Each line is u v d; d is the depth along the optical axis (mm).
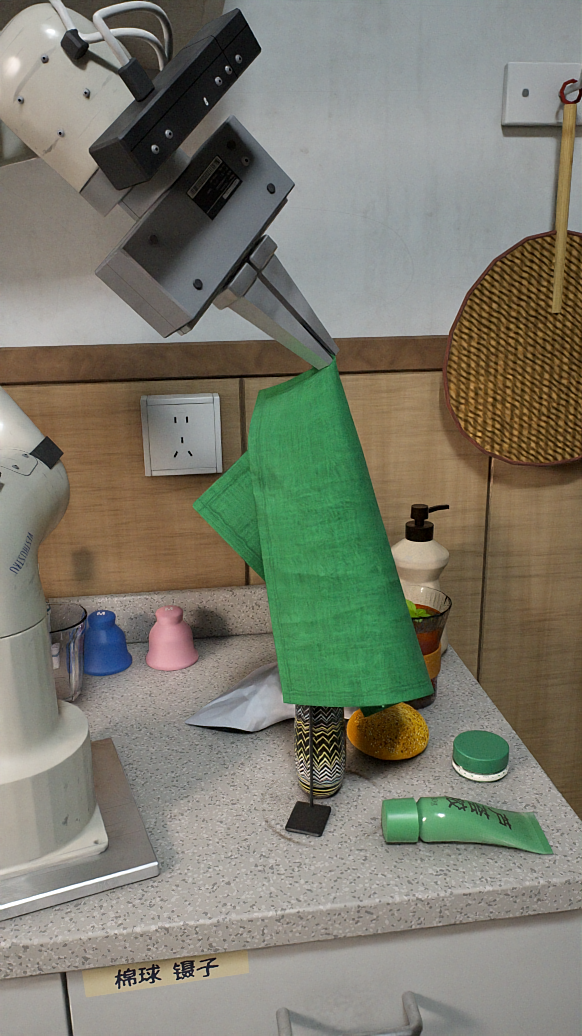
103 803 663
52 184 843
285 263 897
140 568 970
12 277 863
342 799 683
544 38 868
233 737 777
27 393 895
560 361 927
